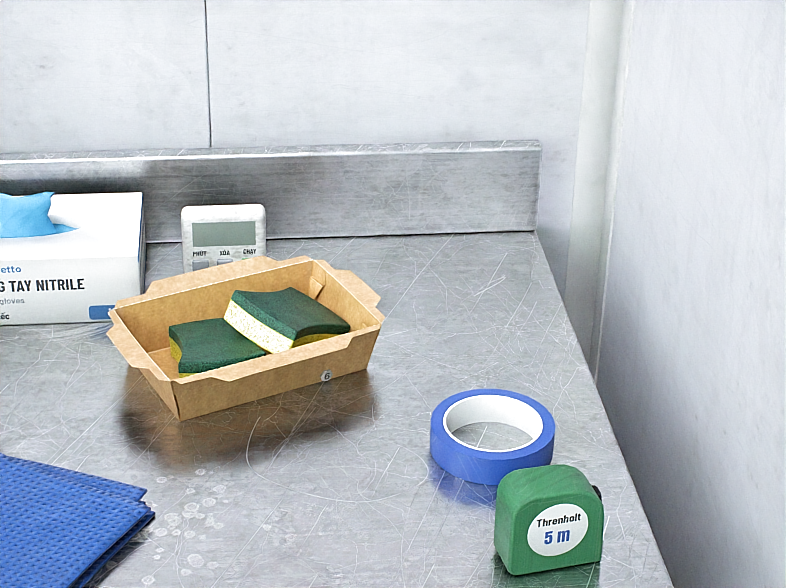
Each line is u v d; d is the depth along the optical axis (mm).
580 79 1572
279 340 1278
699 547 1352
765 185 1154
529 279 1463
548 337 1376
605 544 1135
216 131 1559
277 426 1253
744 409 1219
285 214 1506
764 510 1181
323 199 1502
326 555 1118
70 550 1098
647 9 1457
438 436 1204
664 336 1438
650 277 1479
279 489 1183
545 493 1074
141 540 1128
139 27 1498
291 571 1103
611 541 1138
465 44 1541
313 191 1497
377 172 1494
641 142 1494
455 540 1135
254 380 1268
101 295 1370
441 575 1102
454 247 1513
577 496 1080
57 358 1332
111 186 1473
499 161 1501
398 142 1585
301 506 1165
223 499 1171
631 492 1188
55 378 1305
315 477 1196
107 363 1326
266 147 1485
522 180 1514
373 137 1580
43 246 1363
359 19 1517
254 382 1270
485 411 1259
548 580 1100
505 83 1566
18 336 1360
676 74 1371
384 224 1522
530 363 1339
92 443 1228
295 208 1504
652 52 1445
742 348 1219
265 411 1270
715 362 1289
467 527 1148
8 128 1535
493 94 1570
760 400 1181
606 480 1200
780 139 1119
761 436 1182
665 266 1427
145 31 1501
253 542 1129
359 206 1510
